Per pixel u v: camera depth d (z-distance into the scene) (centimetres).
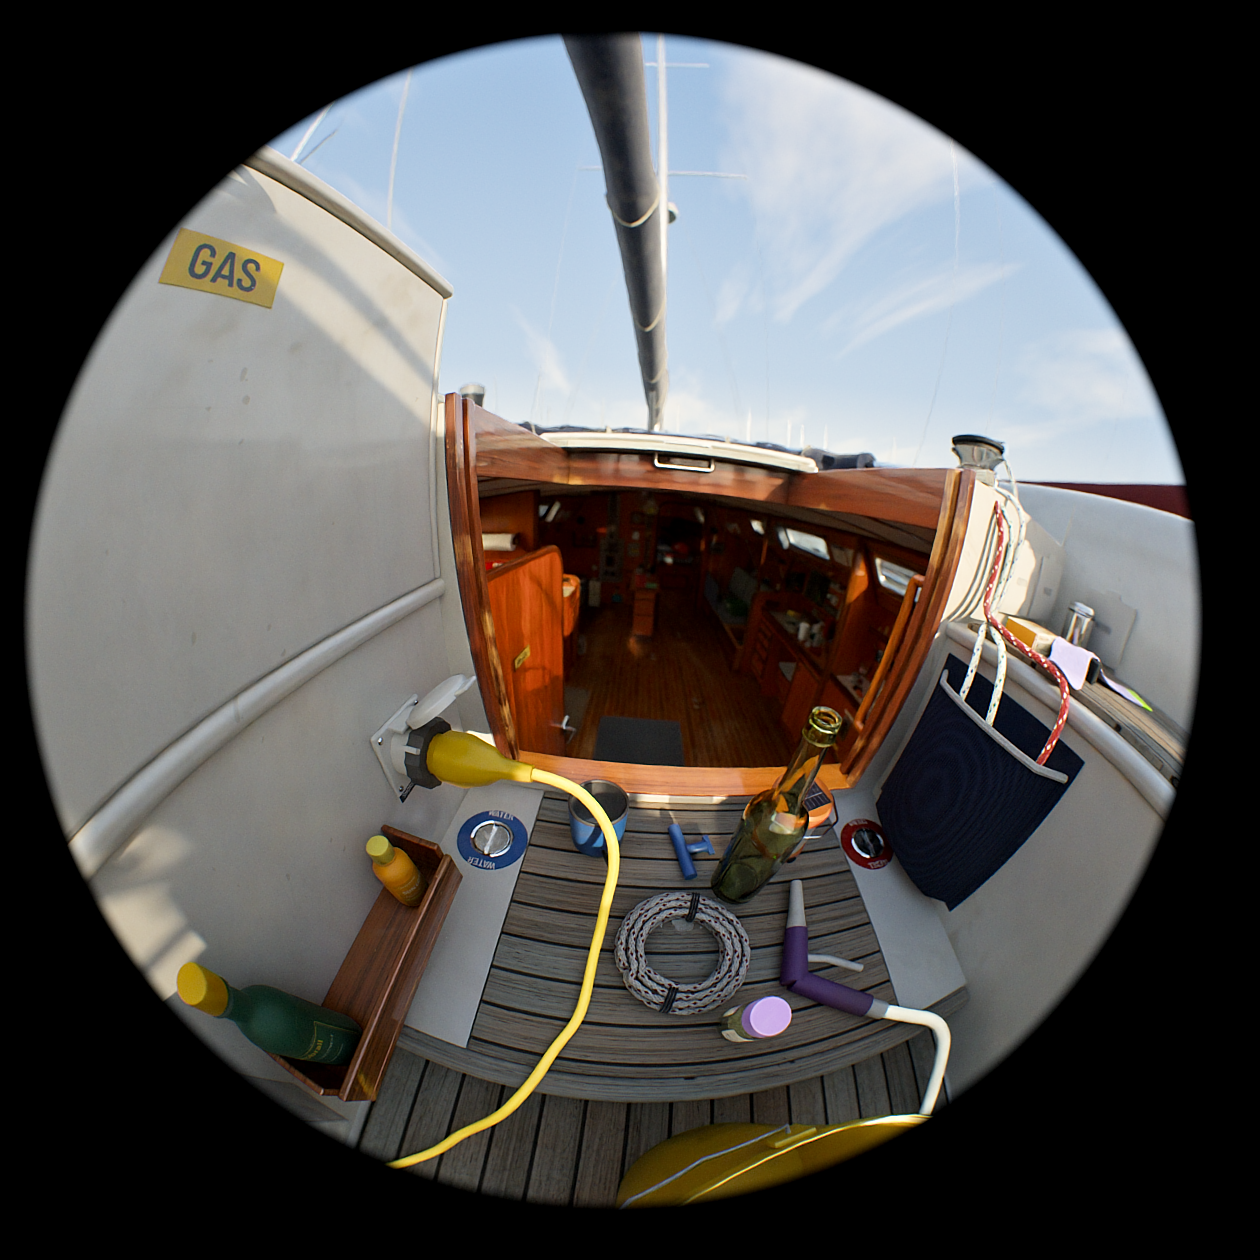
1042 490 31.7
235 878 8.9
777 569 459.0
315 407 15.6
